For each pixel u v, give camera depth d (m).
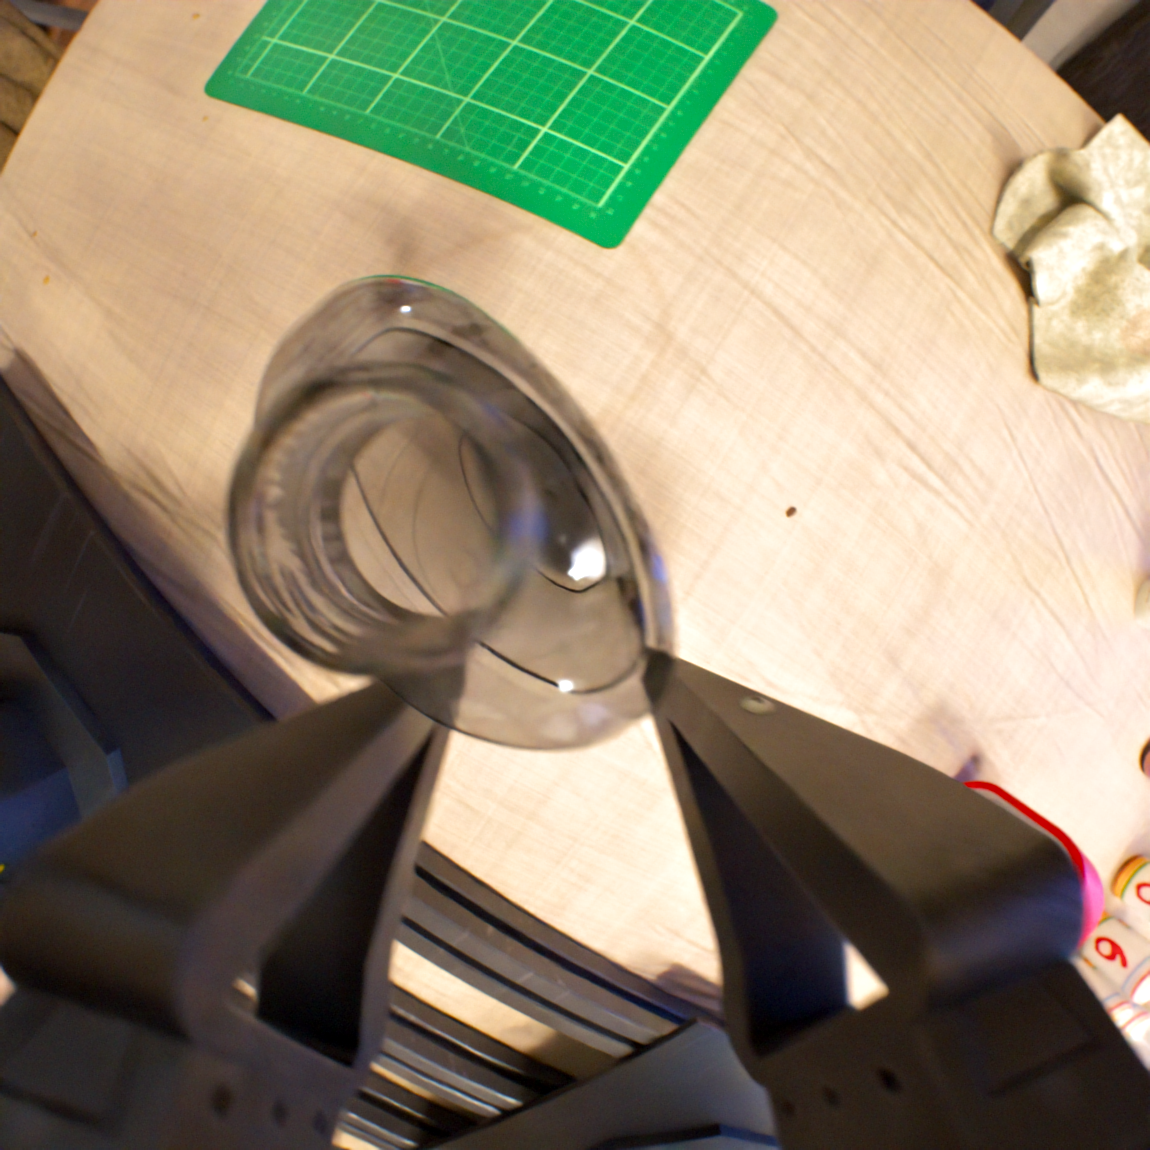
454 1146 0.233
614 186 0.197
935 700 0.238
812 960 0.050
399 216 0.199
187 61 0.177
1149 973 0.209
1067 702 0.242
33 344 0.198
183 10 0.170
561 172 0.195
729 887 0.058
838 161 0.197
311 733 0.052
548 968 0.218
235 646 0.226
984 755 0.245
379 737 0.055
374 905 0.054
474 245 0.202
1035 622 0.233
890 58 0.185
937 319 0.209
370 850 0.060
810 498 0.221
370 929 0.051
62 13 0.564
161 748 0.182
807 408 0.215
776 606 0.228
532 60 0.185
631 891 0.250
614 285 0.207
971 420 0.217
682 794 0.076
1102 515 0.225
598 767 0.238
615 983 0.240
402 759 0.063
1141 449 0.219
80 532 0.168
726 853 0.063
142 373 0.205
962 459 0.219
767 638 0.230
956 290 0.206
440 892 0.216
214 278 0.200
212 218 0.194
